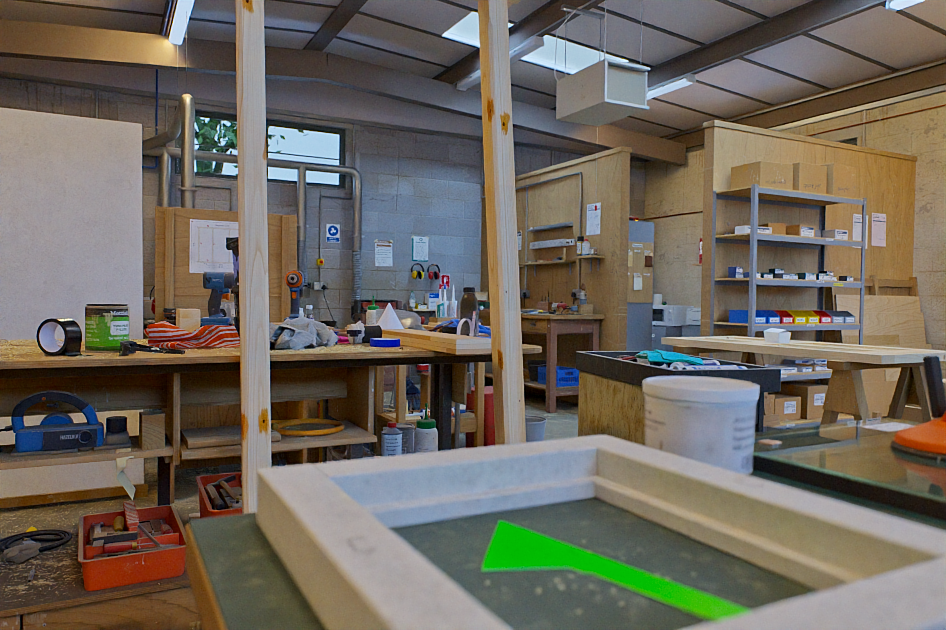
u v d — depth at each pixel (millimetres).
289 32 6969
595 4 5501
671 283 9523
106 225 3703
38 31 5802
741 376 2204
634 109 5253
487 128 2260
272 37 7084
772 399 5312
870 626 302
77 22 6424
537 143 9129
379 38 7060
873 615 313
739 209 5559
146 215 7000
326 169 7661
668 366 2490
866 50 6419
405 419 4023
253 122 1850
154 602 1932
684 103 8262
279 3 6234
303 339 2070
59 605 1815
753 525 502
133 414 3632
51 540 2246
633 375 2382
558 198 7273
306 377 2421
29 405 1905
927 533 426
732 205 5521
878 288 6427
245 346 1796
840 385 3574
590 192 6791
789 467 707
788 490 519
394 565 363
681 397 669
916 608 321
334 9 6439
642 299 6718
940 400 760
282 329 2101
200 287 3927
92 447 1954
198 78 7189
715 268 5454
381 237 8164
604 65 5045
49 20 6343
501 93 2223
